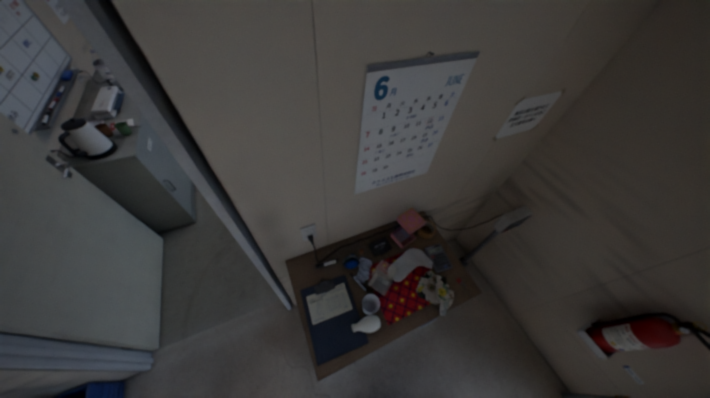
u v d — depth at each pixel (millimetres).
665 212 1026
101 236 1471
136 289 1627
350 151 805
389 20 534
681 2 845
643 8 873
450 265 1252
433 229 1360
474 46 686
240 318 1826
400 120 786
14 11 1548
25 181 1126
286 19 454
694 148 909
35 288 1030
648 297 1159
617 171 1131
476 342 1854
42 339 1038
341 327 1046
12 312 927
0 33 1408
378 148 847
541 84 973
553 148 1355
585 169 1244
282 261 1215
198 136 554
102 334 1274
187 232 2222
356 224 1244
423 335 1855
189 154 578
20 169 1120
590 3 746
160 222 2113
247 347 1717
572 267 1446
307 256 1236
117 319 1399
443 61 676
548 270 1594
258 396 1560
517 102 1000
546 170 1423
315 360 968
